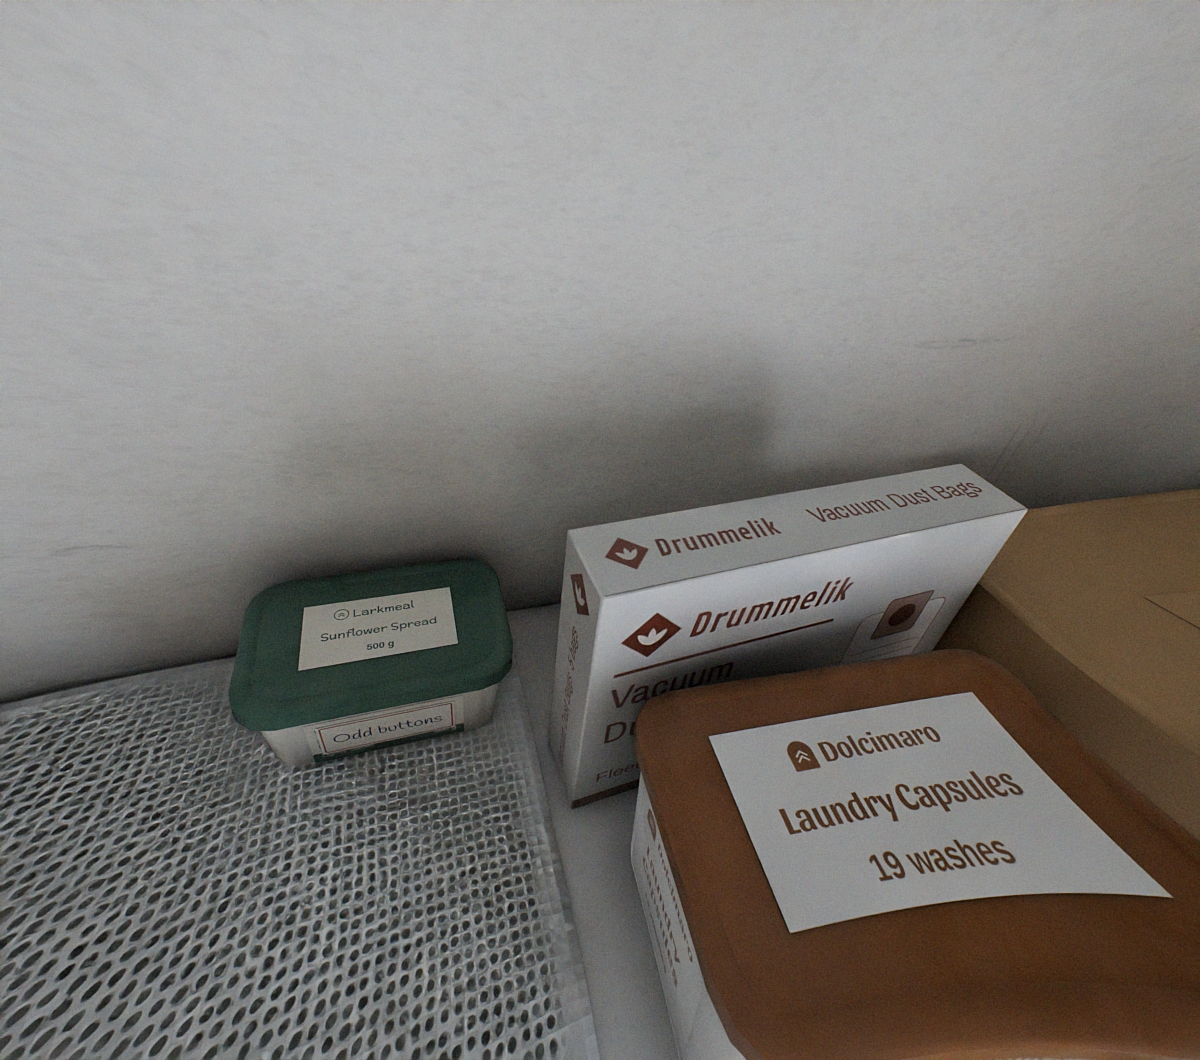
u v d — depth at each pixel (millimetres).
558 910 307
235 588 377
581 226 307
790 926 212
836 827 239
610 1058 275
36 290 267
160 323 281
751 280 354
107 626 369
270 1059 271
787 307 372
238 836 318
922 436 480
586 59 267
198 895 307
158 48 236
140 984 287
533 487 398
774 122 305
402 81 254
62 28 233
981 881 233
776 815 240
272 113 249
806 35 289
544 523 419
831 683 293
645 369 368
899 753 267
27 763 350
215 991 285
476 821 335
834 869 227
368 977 285
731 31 278
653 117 287
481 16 250
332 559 385
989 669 311
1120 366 496
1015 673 350
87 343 280
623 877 323
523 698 395
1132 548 405
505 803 343
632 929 306
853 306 386
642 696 301
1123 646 336
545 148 282
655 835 266
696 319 358
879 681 297
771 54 288
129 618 369
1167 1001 223
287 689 311
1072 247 410
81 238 260
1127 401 525
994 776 265
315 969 286
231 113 247
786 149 315
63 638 366
